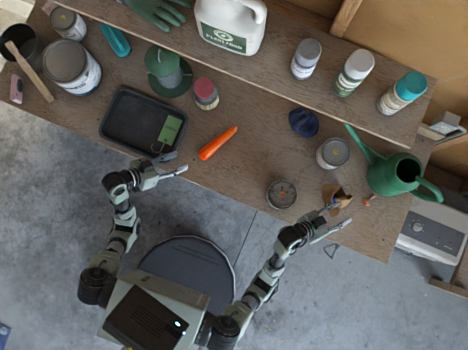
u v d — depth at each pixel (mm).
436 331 2638
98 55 1893
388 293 2657
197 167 1854
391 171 1627
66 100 1877
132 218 1756
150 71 1669
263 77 1375
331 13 1460
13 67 1889
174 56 1665
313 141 1864
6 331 2615
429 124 2055
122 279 1465
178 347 1442
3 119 2741
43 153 2724
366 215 1839
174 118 1865
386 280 2663
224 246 2679
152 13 1367
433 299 2653
